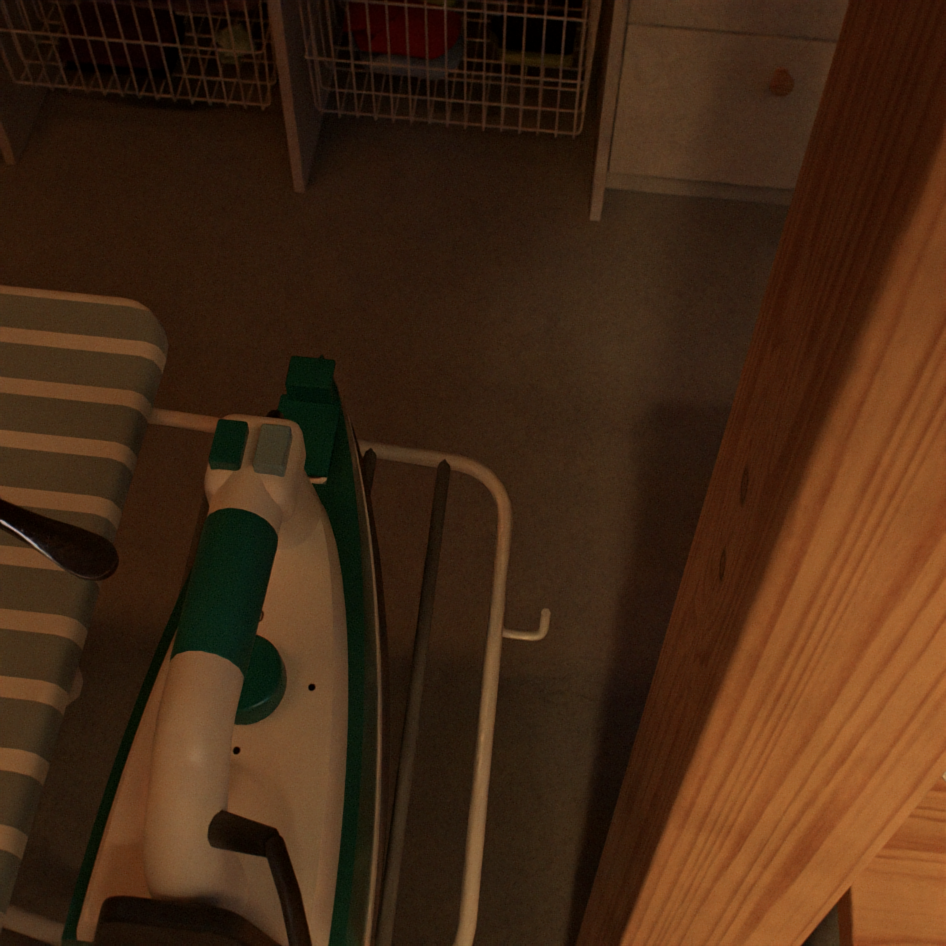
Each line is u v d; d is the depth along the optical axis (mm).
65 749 1439
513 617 1539
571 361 1757
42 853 1374
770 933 615
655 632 1531
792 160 1783
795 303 341
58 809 1401
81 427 603
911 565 336
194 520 1607
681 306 1815
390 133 2002
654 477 1654
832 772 451
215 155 1969
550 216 1908
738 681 402
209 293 1814
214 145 1981
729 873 551
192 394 1716
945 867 634
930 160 230
